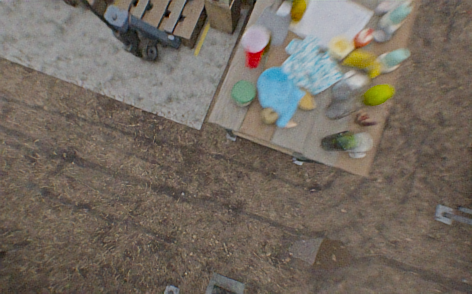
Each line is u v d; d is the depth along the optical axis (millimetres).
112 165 1514
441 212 1485
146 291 1409
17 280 1411
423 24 1681
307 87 718
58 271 1420
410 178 1521
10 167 1505
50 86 1585
